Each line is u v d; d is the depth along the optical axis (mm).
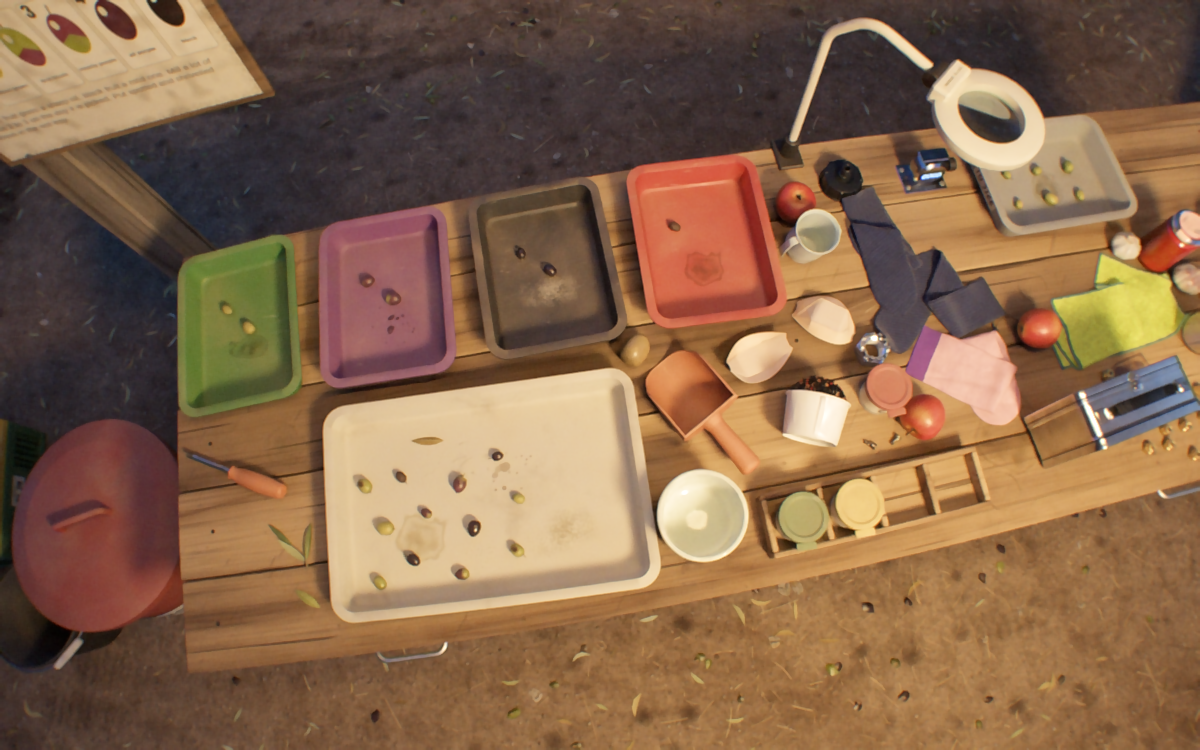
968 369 1063
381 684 1765
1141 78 2259
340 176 2227
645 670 1757
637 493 1010
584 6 2402
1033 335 1033
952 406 1057
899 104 2239
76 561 1313
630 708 1730
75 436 1416
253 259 1153
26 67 856
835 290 1123
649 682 1747
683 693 1736
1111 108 2223
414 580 1006
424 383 1099
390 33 2404
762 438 1054
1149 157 1182
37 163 1053
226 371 1113
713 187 1179
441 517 1032
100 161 1146
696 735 1704
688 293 1123
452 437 1067
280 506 1048
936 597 1777
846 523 945
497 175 2203
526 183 2189
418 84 2325
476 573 1006
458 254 1163
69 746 1723
